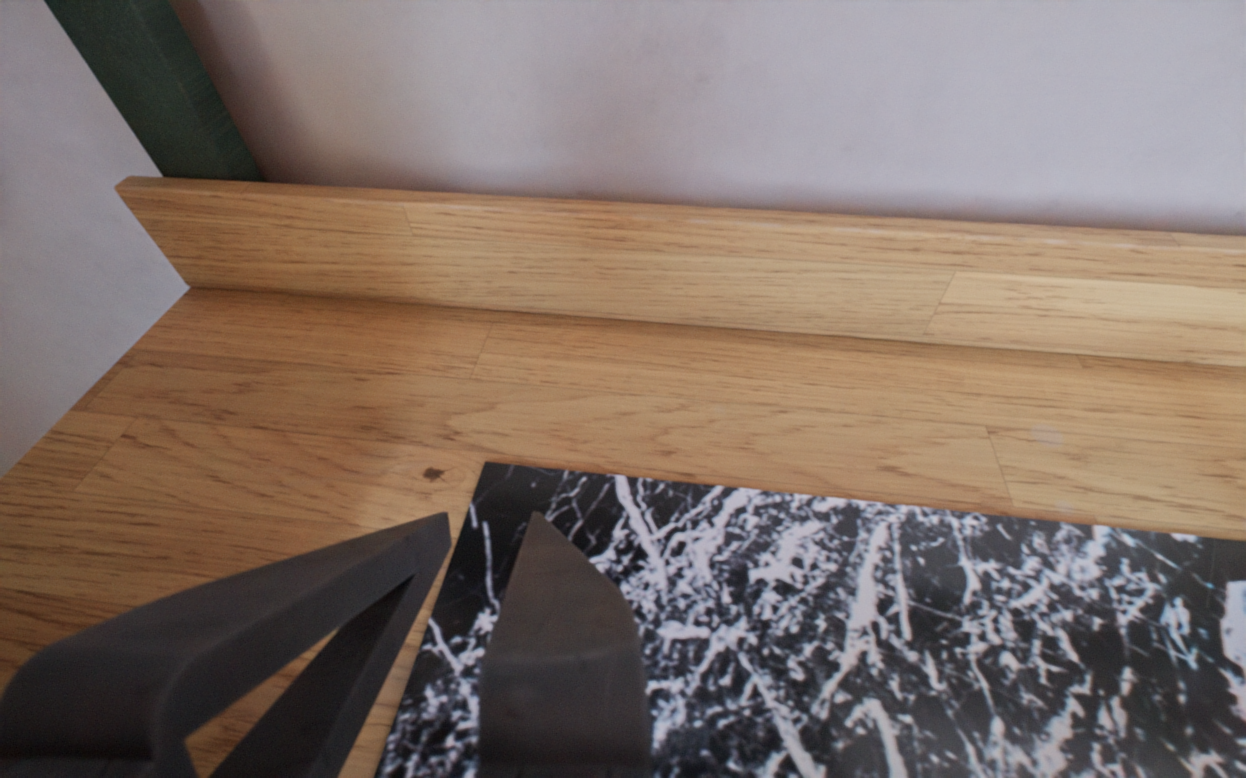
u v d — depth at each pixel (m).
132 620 0.077
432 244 0.312
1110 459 0.266
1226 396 0.289
